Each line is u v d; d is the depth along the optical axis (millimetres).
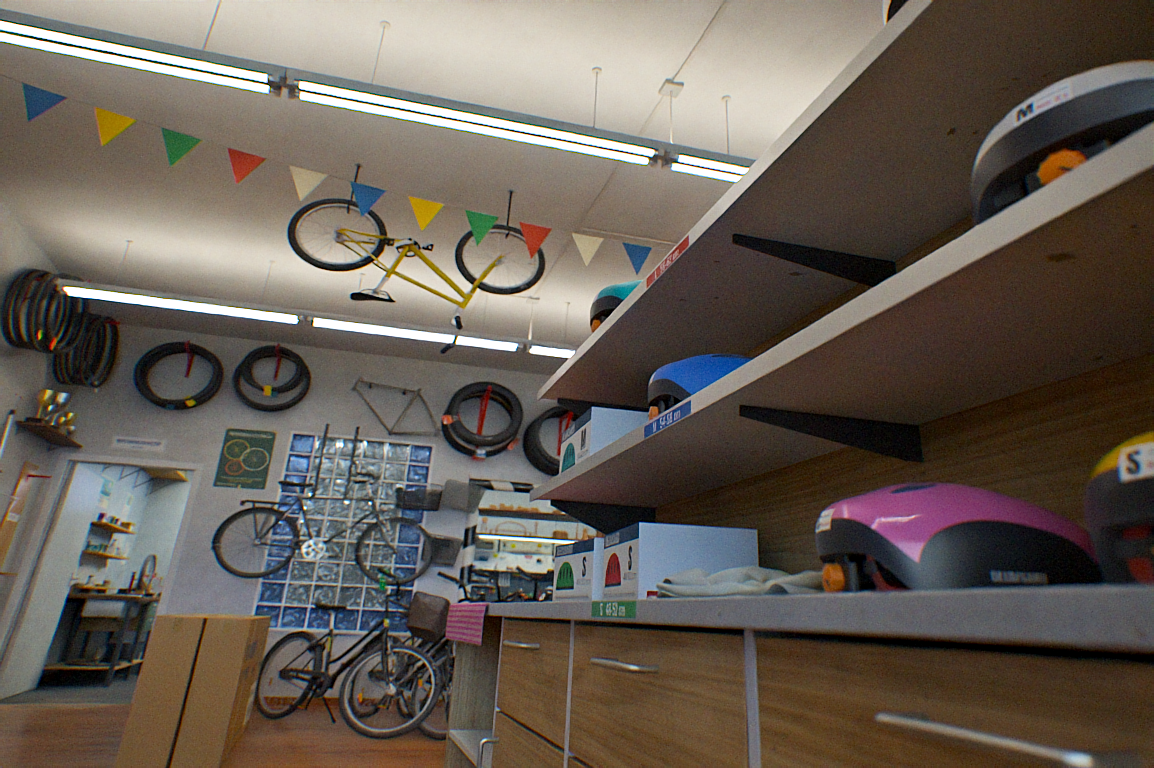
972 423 950
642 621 865
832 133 860
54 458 6402
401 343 7174
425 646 6081
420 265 5542
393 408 7351
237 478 6724
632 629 976
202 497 6588
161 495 9676
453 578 5464
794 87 3548
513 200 4622
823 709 582
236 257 5533
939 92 787
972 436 946
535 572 10440
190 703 3760
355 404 7268
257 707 5960
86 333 6064
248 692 4531
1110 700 374
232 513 6602
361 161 4281
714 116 3777
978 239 563
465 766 2144
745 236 1093
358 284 5910
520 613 1431
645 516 1877
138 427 6672
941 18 692
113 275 5929
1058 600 373
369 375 7417
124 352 6888
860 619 509
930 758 475
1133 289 614
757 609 635
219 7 3212
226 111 3890
